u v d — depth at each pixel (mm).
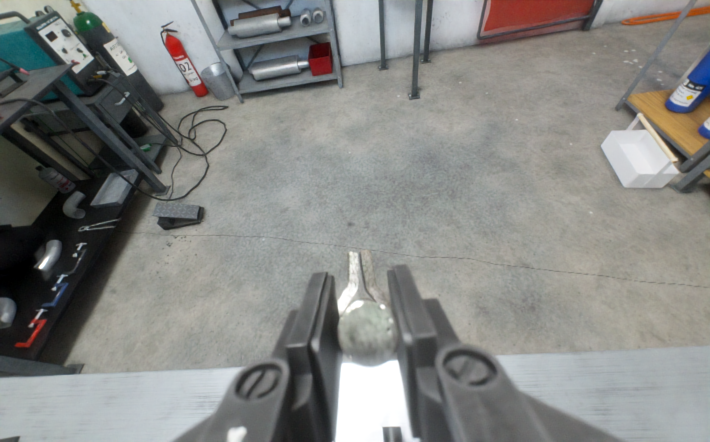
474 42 2669
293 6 2412
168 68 2812
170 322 1448
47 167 1839
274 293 1458
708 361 345
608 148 1650
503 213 1539
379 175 1849
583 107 1946
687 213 1385
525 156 1759
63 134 2103
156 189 2029
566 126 1861
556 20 2533
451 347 57
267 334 1337
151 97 2724
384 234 1572
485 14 2486
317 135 2206
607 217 1435
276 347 72
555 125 1882
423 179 1771
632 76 2065
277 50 2695
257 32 2253
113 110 1850
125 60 2458
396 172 1842
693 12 2429
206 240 1738
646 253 1300
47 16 1550
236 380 56
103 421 406
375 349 71
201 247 1711
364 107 2338
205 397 404
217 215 1851
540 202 1546
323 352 66
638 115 1542
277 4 2399
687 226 1346
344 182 1858
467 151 1860
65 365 1395
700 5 2460
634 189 1507
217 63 2726
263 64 2522
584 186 1565
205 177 2103
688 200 1424
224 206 1891
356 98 2437
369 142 2062
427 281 1375
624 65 2156
